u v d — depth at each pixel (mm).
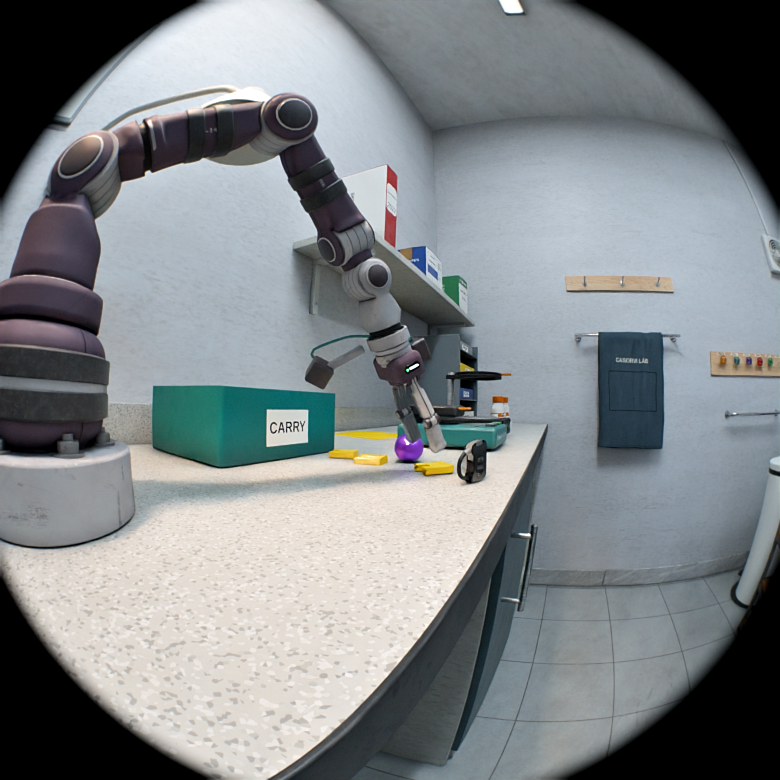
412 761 478
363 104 1153
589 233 1519
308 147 266
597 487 1465
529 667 876
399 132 1477
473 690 469
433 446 395
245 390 423
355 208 320
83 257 153
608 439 1390
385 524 237
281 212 817
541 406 1626
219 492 284
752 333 1035
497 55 1147
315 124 253
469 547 192
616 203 1434
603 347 1413
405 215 1523
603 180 1459
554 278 1612
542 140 1616
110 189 173
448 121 1833
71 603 69
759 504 926
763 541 625
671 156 1206
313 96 865
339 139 1023
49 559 88
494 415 1083
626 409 1359
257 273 763
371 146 1226
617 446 1365
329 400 590
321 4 760
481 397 1767
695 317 1241
